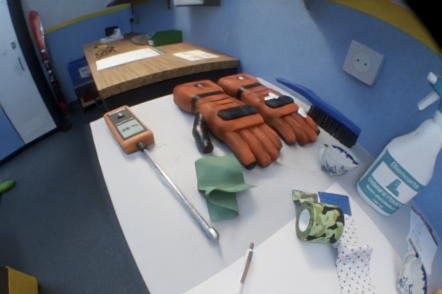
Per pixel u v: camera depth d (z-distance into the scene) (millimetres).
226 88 428
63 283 936
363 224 246
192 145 350
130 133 328
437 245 197
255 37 498
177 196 282
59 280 944
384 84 249
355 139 345
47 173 1490
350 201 275
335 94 384
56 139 1810
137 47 802
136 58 620
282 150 347
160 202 276
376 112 303
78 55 1771
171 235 245
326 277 203
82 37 1616
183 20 748
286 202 276
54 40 1422
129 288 962
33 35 1192
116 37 1064
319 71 388
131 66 567
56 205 1280
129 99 538
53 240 1104
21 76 1147
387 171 211
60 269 988
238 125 310
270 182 299
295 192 283
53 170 1511
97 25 1600
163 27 941
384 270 195
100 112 2095
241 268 218
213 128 332
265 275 211
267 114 362
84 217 1226
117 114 375
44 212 1237
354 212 261
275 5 358
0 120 1266
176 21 799
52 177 1458
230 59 603
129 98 536
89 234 1150
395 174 199
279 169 317
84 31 1569
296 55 419
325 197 276
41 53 1354
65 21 1320
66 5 1161
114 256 1072
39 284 905
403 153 174
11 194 1339
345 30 254
